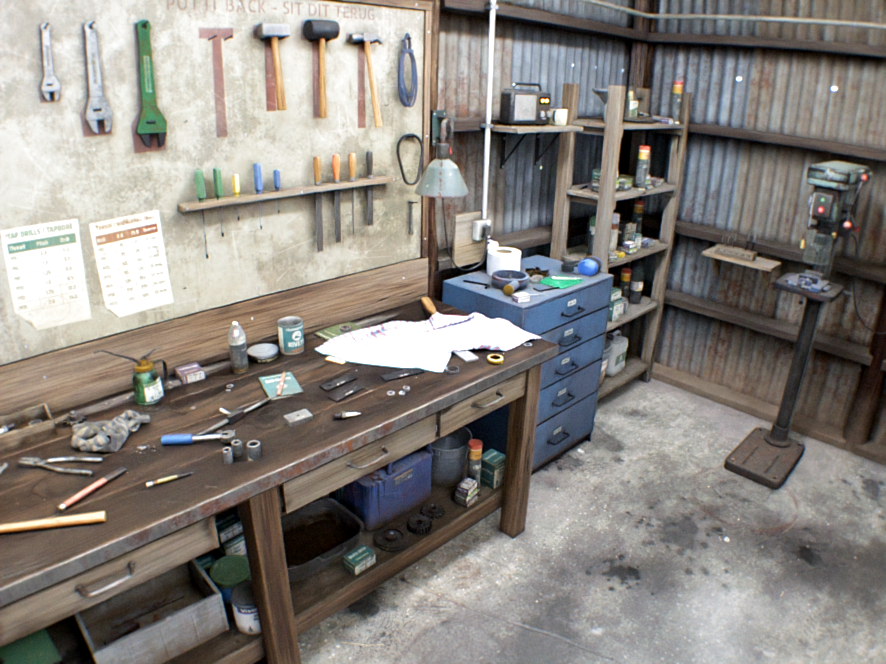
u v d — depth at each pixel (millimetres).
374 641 2072
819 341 3182
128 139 1655
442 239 2957
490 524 2672
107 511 1332
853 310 3150
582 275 2903
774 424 3192
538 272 2894
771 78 3130
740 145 3348
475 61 2744
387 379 1979
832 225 2723
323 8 1952
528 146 3203
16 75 1390
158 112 1664
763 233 3403
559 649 2051
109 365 1807
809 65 2956
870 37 2695
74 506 1339
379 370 2051
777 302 3442
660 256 3663
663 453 3204
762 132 3113
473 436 2916
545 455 2992
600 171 3072
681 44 3421
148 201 1753
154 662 1664
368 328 2300
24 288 1566
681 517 2716
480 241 2870
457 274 3092
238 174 1934
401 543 2197
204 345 2025
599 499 2842
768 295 3467
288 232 2133
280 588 1698
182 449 1583
